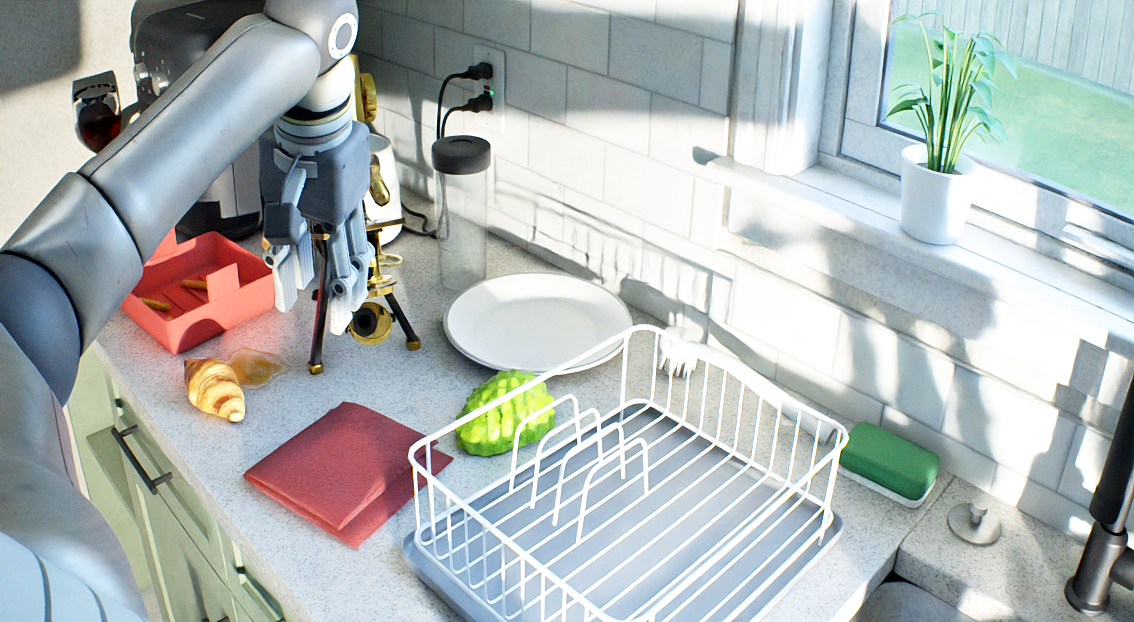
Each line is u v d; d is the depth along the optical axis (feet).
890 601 3.015
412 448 2.764
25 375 1.266
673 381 3.826
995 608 2.756
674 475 3.187
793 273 3.688
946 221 3.058
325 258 3.826
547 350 3.961
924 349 3.290
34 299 1.532
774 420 3.609
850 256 3.423
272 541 2.915
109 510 5.842
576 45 4.170
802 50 3.391
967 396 3.200
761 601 2.776
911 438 3.423
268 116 2.036
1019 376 3.060
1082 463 2.904
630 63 3.969
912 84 3.109
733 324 3.938
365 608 2.701
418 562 2.877
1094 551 2.621
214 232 4.460
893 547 2.988
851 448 3.291
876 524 3.088
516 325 4.127
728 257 3.864
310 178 2.344
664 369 3.901
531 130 4.537
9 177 4.793
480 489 3.208
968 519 3.056
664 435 3.375
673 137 3.909
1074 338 2.827
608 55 4.048
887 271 3.320
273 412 3.523
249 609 3.428
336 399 3.622
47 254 1.617
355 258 2.596
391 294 3.928
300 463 3.165
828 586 2.837
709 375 3.872
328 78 2.198
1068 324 2.743
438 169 4.150
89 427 5.575
